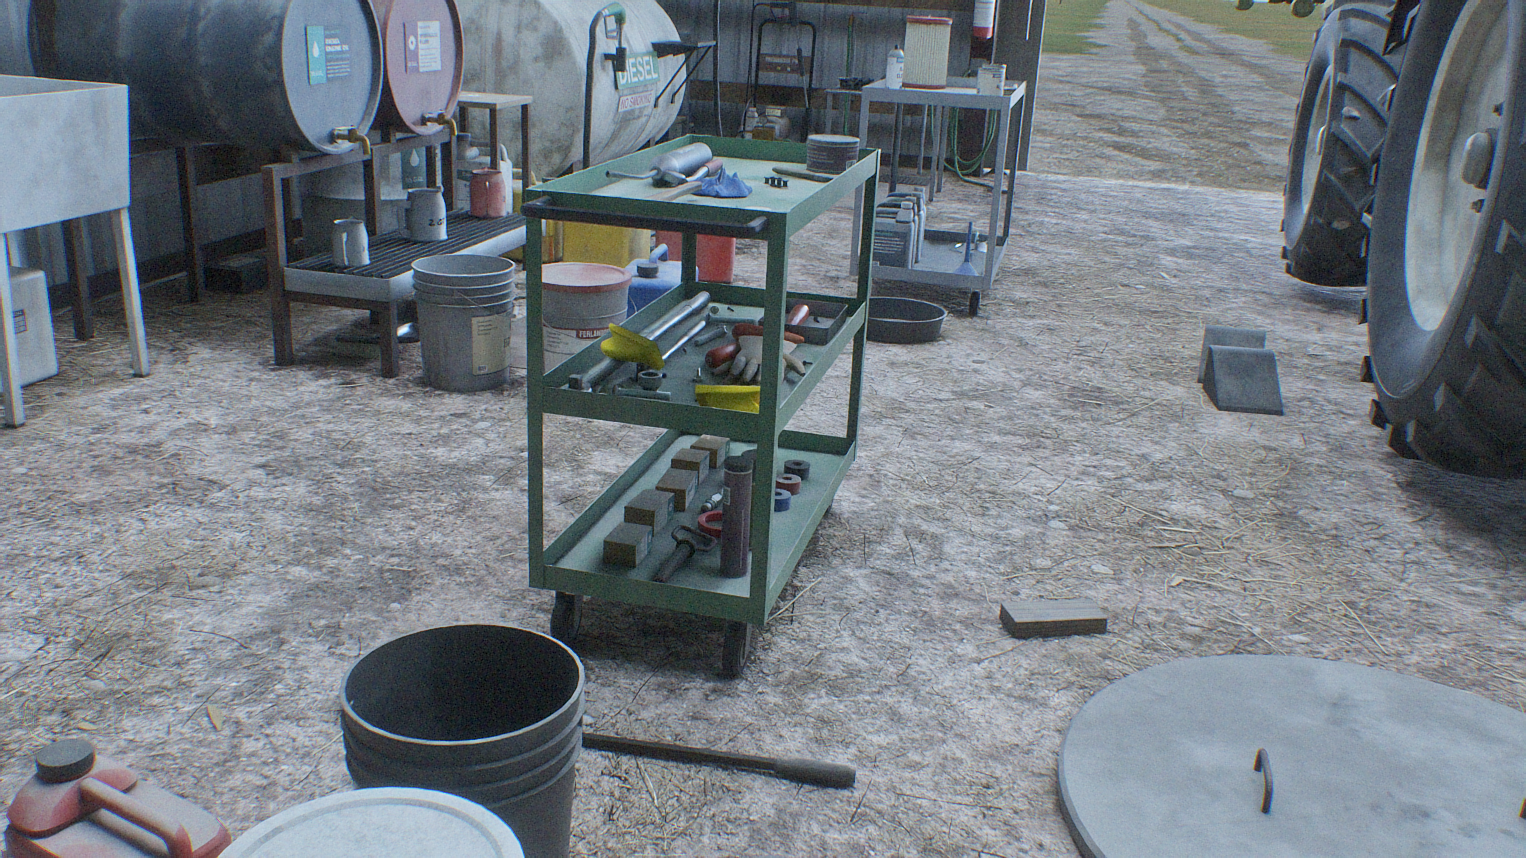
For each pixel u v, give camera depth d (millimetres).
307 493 3198
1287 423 4103
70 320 4550
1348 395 4429
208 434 3552
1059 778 2140
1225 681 2454
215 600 2652
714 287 3205
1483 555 3184
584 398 2343
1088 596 2848
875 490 3397
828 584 2857
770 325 2210
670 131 9166
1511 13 2969
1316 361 4829
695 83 9335
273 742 2187
